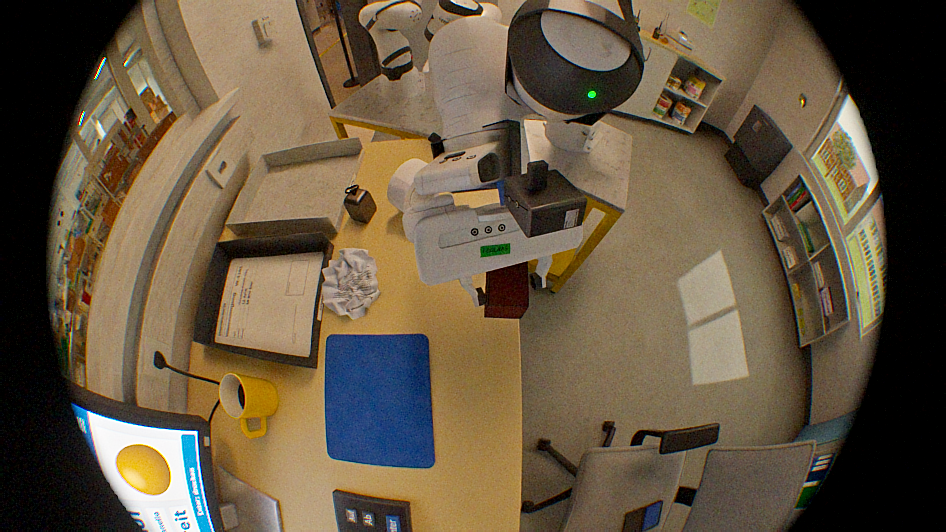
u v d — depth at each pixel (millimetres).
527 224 154
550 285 1255
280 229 502
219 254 456
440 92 218
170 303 313
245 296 449
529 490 830
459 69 198
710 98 1454
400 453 339
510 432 359
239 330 414
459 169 195
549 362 1093
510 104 222
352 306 443
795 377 781
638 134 1865
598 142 739
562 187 159
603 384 1034
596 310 1194
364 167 606
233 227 485
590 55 113
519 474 325
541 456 904
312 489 293
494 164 215
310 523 253
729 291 1205
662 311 1176
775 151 1125
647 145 1801
